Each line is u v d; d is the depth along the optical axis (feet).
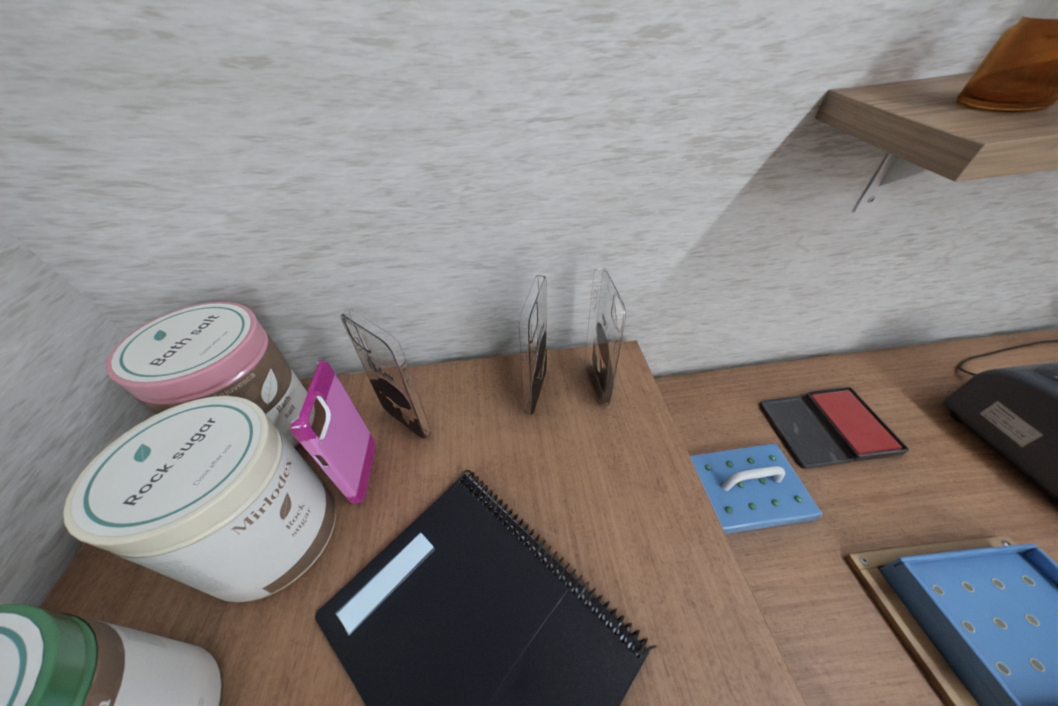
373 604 1.153
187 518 0.867
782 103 1.341
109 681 0.788
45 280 1.345
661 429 1.578
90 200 1.244
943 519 1.662
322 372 1.175
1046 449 1.695
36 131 1.122
